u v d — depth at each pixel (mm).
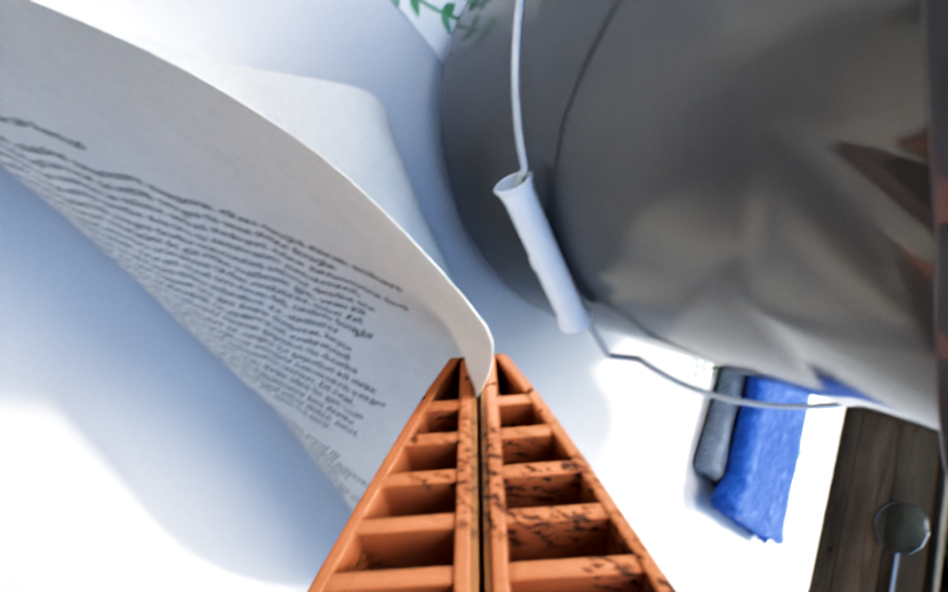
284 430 247
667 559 481
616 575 70
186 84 79
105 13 200
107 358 202
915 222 112
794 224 137
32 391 187
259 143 82
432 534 80
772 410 556
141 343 209
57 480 192
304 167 79
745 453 498
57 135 117
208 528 226
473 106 249
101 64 88
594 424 406
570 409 386
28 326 186
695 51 146
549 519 78
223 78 225
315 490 257
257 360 174
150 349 211
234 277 145
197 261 145
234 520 233
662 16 154
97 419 200
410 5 289
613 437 422
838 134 122
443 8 304
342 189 75
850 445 2920
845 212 124
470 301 322
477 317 62
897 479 2698
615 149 180
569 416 386
